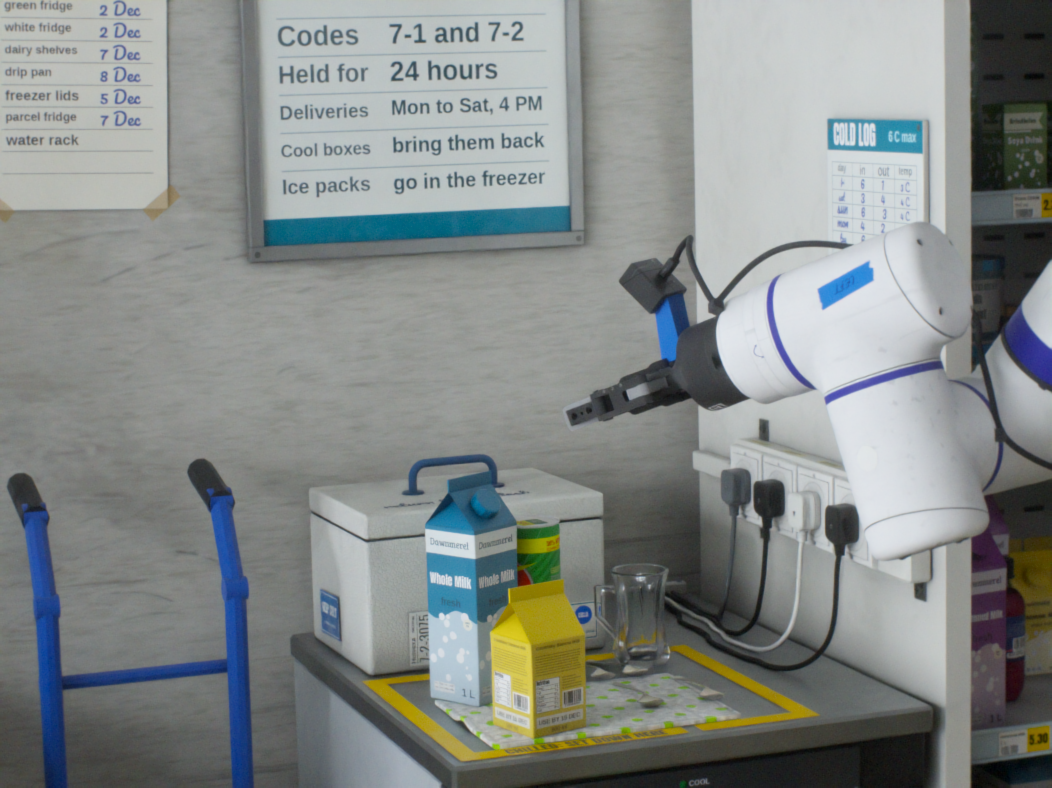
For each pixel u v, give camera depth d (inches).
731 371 77.05
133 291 109.80
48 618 100.45
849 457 74.75
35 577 100.98
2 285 107.76
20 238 107.80
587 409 80.40
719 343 77.50
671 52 117.42
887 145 97.36
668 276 80.37
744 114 110.67
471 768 89.65
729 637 108.86
